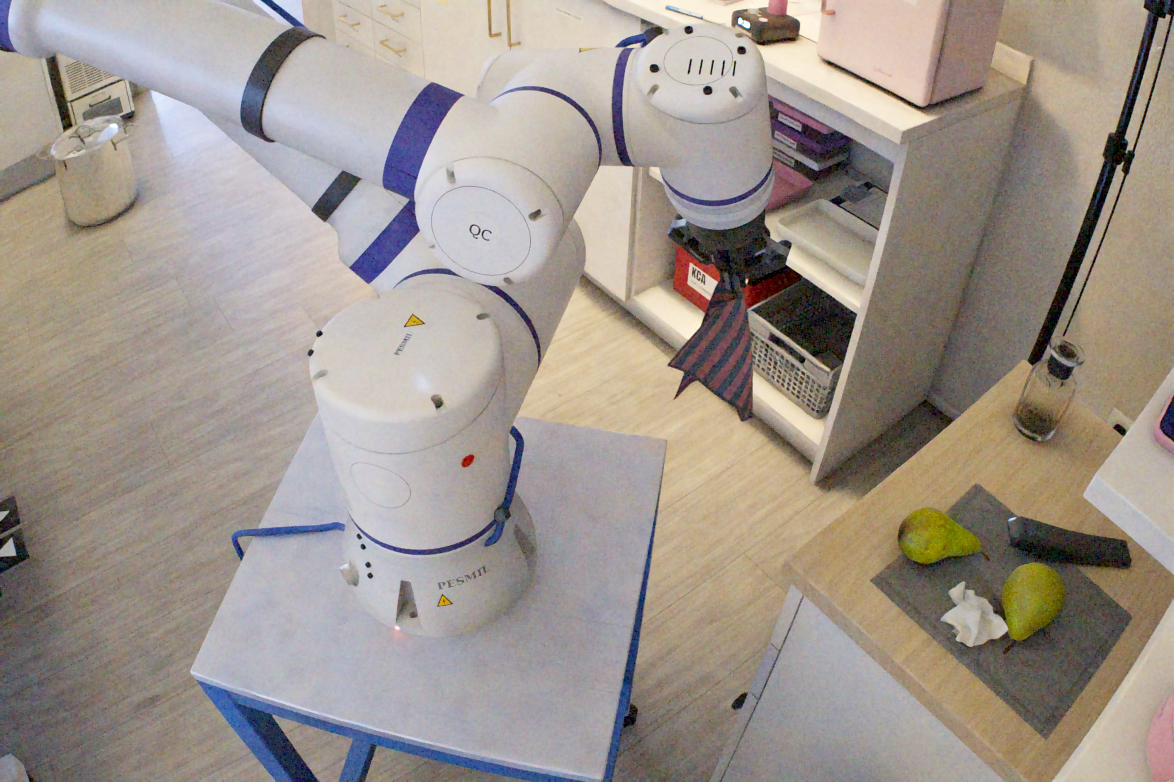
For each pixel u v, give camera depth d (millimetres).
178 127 3204
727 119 611
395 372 658
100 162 2541
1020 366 1065
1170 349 1465
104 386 2107
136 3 549
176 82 569
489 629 818
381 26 2677
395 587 780
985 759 699
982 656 758
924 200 1473
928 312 1795
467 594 788
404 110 564
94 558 1711
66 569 1682
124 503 1830
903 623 792
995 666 749
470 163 537
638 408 2091
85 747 1381
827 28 1409
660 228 2115
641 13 1657
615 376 2169
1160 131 1292
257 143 748
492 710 755
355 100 562
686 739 1490
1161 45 1204
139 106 3397
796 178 1917
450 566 765
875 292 1551
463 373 659
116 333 2265
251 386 2119
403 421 631
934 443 964
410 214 762
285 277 2446
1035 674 739
